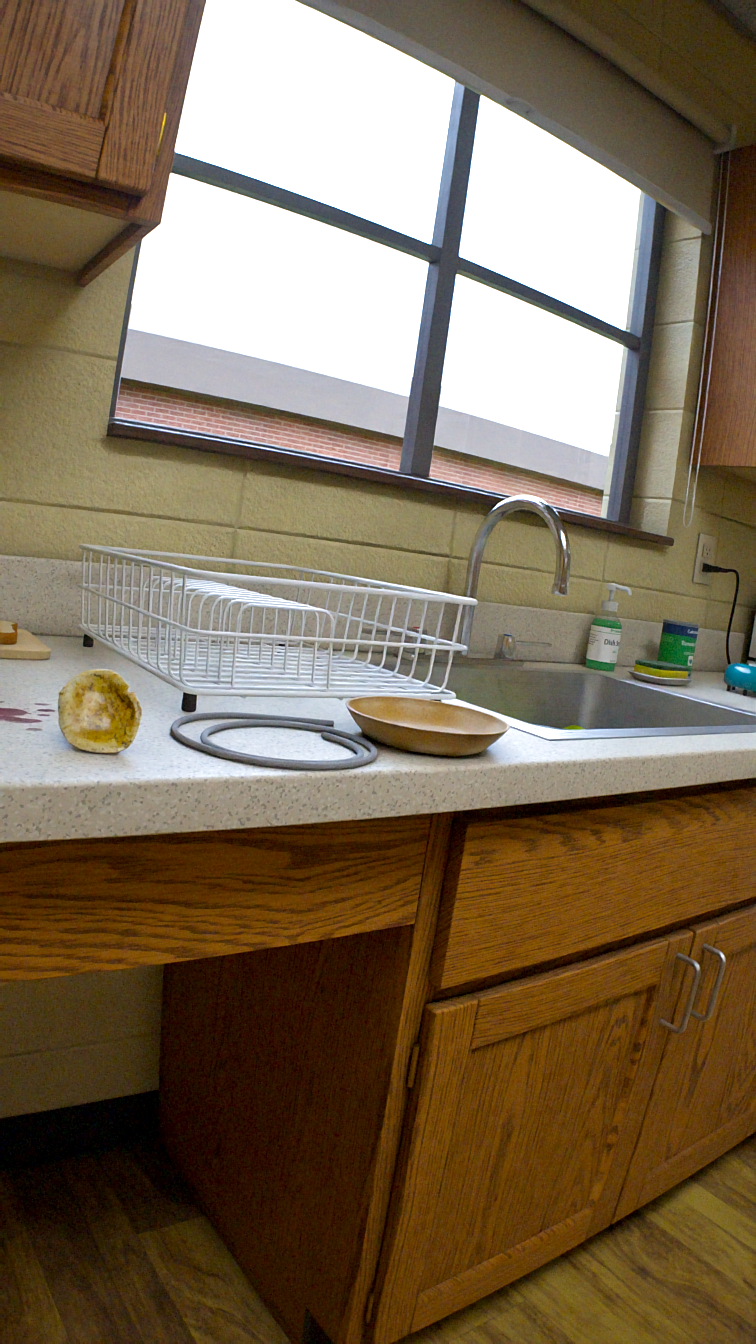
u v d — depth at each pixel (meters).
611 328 1.729
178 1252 1.055
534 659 1.580
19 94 0.636
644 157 1.515
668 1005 1.010
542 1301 1.046
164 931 0.596
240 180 1.196
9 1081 1.135
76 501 1.055
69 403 1.022
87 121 0.671
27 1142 1.162
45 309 0.976
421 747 0.686
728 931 1.064
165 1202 1.153
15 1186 1.112
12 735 0.563
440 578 1.436
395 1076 0.769
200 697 0.799
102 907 0.563
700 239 1.690
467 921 0.752
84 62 0.660
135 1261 1.021
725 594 1.963
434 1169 0.804
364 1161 0.799
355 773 0.611
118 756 0.556
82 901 0.553
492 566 1.501
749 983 1.163
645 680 1.493
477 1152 0.854
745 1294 1.063
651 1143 1.081
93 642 1.010
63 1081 1.189
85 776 0.501
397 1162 0.799
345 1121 0.830
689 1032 1.065
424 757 0.685
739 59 1.675
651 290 1.777
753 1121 1.301
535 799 0.731
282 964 0.943
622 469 1.833
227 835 0.613
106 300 1.020
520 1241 0.956
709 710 1.305
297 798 0.585
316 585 0.745
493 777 0.694
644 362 1.803
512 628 1.531
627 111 1.465
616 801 0.870
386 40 1.133
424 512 1.390
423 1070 0.765
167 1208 1.141
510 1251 0.943
